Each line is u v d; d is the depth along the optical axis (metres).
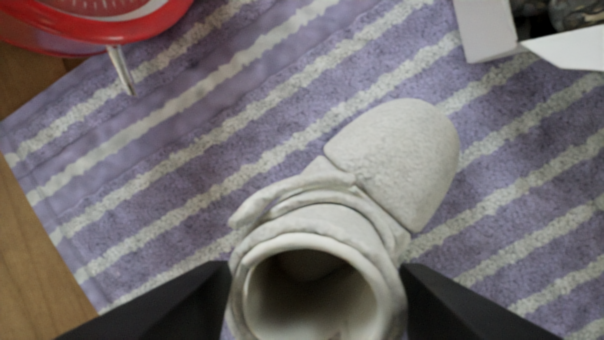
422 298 0.086
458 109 0.175
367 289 0.108
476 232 0.176
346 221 0.089
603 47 0.094
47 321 0.212
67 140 0.202
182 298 0.074
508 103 0.172
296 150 0.186
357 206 0.113
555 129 0.170
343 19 0.181
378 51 0.179
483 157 0.174
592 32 0.102
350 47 0.181
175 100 0.193
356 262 0.076
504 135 0.173
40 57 0.207
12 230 0.213
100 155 0.200
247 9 0.187
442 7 0.174
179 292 0.078
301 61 0.184
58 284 0.210
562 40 0.102
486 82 0.173
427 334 0.082
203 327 0.087
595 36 0.100
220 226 0.192
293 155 0.186
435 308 0.077
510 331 0.058
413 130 0.138
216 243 0.193
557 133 0.170
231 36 0.188
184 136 0.193
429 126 0.140
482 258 0.176
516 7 0.130
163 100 0.194
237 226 0.110
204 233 0.193
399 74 0.178
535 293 0.173
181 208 0.194
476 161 0.175
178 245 0.195
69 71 0.205
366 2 0.179
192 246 0.194
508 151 0.173
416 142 0.136
